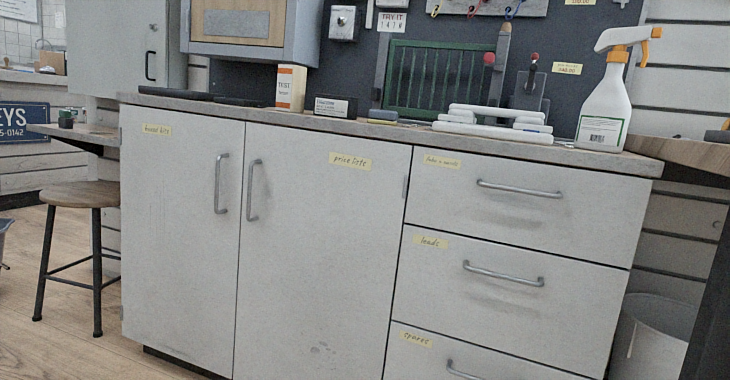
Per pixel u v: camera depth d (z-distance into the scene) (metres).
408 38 1.100
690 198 0.971
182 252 1.067
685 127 0.946
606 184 0.696
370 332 0.902
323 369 0.962
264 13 1.079
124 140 1.082
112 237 1.690
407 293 0.857
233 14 1.113
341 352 0.937
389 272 0.865
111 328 1.381
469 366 0.831
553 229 0.737
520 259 0.765
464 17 1.042
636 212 0.686
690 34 0.918
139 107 1.047
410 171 0.831
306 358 0.974
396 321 0.882
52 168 2.583
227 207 0.993
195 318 1.085
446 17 1.058
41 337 1.294
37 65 2.882
